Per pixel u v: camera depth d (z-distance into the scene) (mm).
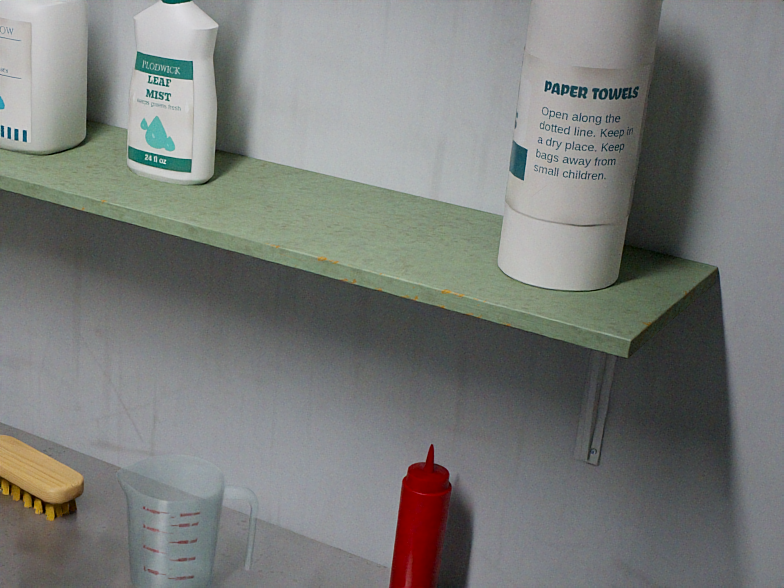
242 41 1819
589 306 1460
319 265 1568
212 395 2022
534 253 1489
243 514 2033
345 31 1733
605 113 1416
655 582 1721
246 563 1926
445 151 1707
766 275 1536
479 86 1658
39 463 2043
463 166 1700
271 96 1820
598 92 1408
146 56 1730
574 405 1712
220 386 2009
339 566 1922
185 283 1988
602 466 1715
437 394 1815
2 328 2215
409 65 1699
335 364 1889
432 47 1676
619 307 1459
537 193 1466
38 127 1832
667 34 1518
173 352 2038
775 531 1616
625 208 1474
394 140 1741
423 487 1754
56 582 1881
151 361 2066
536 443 1756
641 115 1437
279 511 2017
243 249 1618
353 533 1956
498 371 1756
